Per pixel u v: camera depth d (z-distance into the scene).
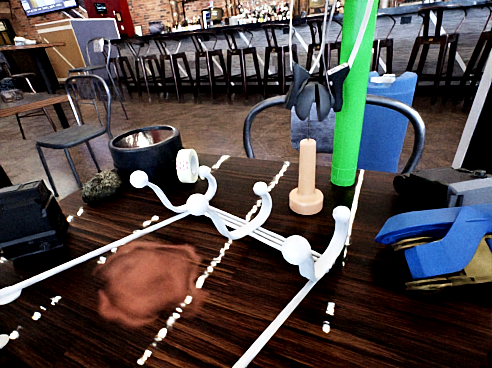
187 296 0.253
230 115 3.537
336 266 0.269
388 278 0.250
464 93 3.477
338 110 0.278
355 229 0.314
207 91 5.152
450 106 3.063
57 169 2.485
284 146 2.473
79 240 0.341
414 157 0.679
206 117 3.559
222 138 2.804
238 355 0.202
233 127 3.088
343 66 0.254
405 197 0.359
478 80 3.327
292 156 2.270
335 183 0.400
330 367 0.189
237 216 0.357
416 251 0.217
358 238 0.300
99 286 0.273
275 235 0.303
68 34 6.598
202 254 0.301
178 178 0.467
